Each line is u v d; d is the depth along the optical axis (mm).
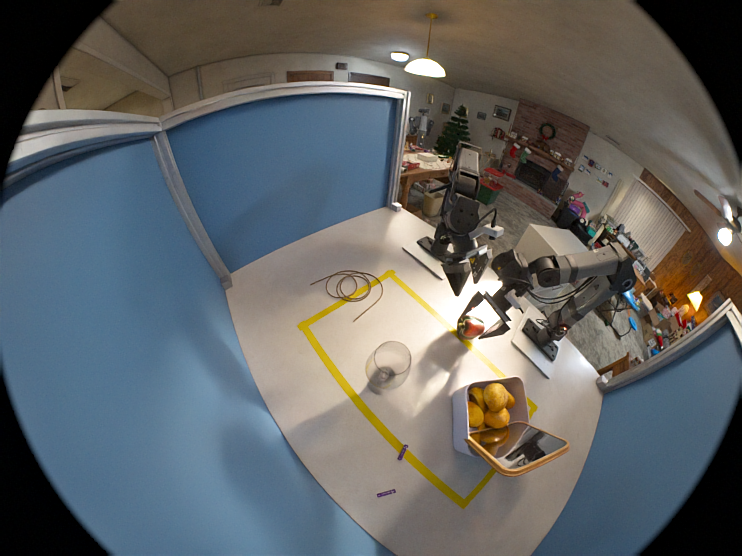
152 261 182
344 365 474
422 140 3302
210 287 447
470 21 514
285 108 396
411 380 455
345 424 372
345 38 1181
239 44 742
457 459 308
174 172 278
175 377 140
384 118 623
